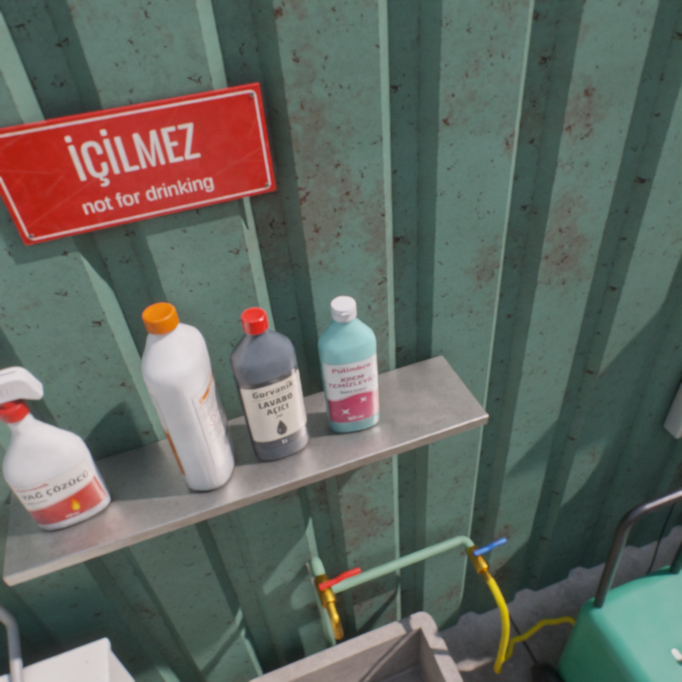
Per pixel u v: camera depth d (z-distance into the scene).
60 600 1.090
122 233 0.735
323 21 0.649
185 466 0.813
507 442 1.297
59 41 0.595
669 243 1.076
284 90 0.679
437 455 1.228
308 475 0.861
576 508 1.610
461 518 1.423
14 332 0.744
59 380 0.808
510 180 0.873
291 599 1.376
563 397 1.296
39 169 0.635
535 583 1.845
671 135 0.922
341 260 0.849
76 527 0.822
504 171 0.853
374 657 1.502
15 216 0.655
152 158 0.668
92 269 0.735
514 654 1.791
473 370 1.101
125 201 0.687
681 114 0.903
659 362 1.332
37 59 0.597
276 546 1.225
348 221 0.814
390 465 1.192
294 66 0.667
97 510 0.829
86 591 1.100
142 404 0.882
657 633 1.317
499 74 0.759
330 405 0.879
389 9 0.684
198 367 0.732
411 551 1.477
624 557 2.002
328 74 0.685
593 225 0.981
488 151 0.823
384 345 0.982
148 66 0.617
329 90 0.697
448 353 1.049
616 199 0.991
